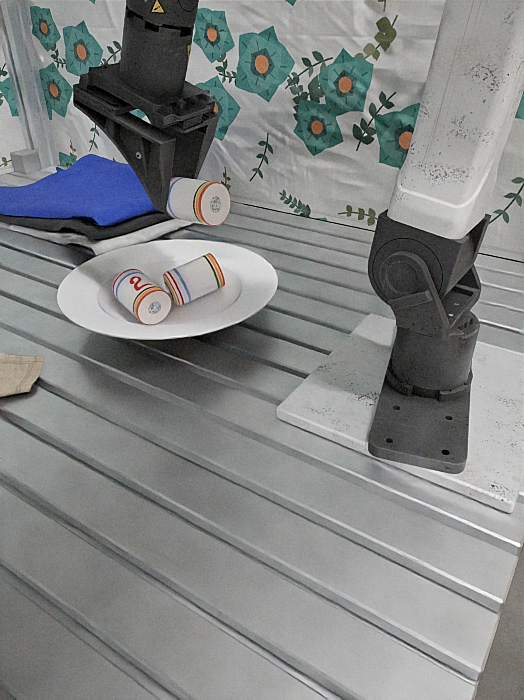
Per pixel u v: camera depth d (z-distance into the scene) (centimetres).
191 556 35.0
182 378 51.0
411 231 38.4
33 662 29.6
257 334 57.3
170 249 66.8
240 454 42.6
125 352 54.7
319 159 80.9
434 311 39.3
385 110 72.4
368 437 42.3
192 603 33.6
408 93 69.9
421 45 66.5
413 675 28.9
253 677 28.8
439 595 32.6
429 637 30.5
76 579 33.7
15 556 35.1
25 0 97.4
